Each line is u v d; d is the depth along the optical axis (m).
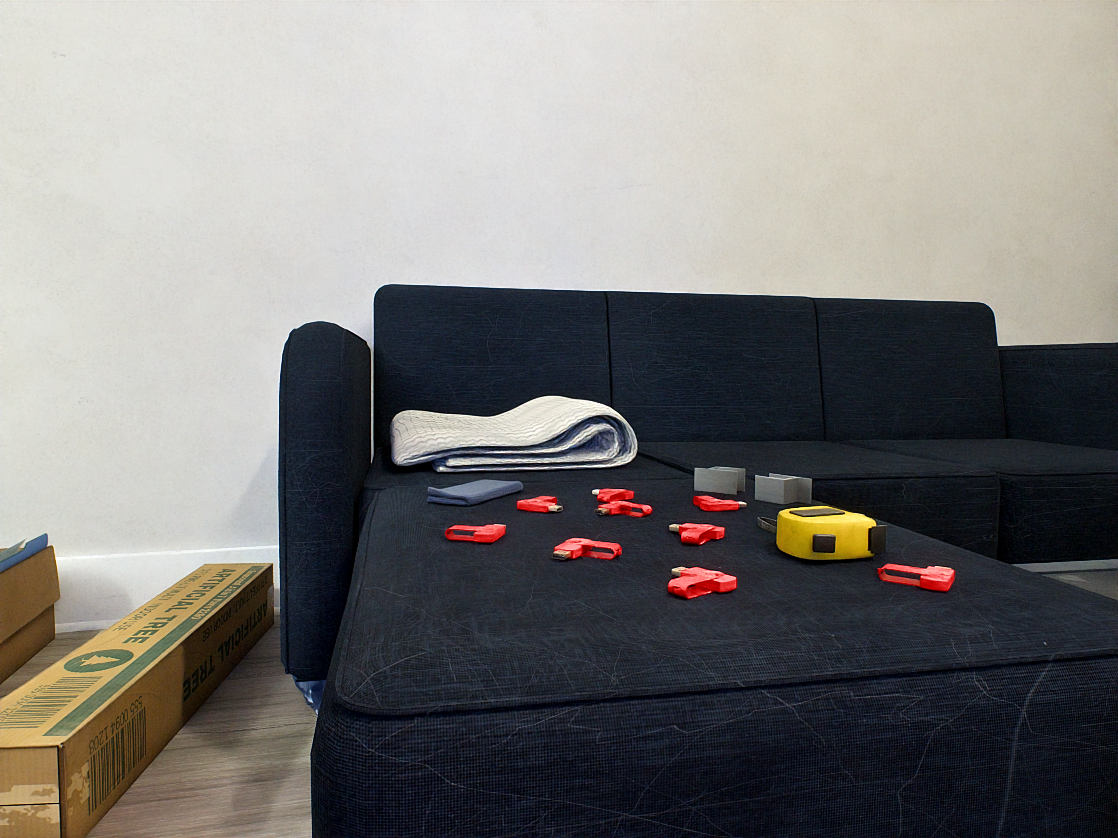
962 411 1.965
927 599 0.535
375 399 1.689
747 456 1.428
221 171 1.766
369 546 0.731
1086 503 1.327
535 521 0.774
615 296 1.819
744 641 0.456
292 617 1.069
